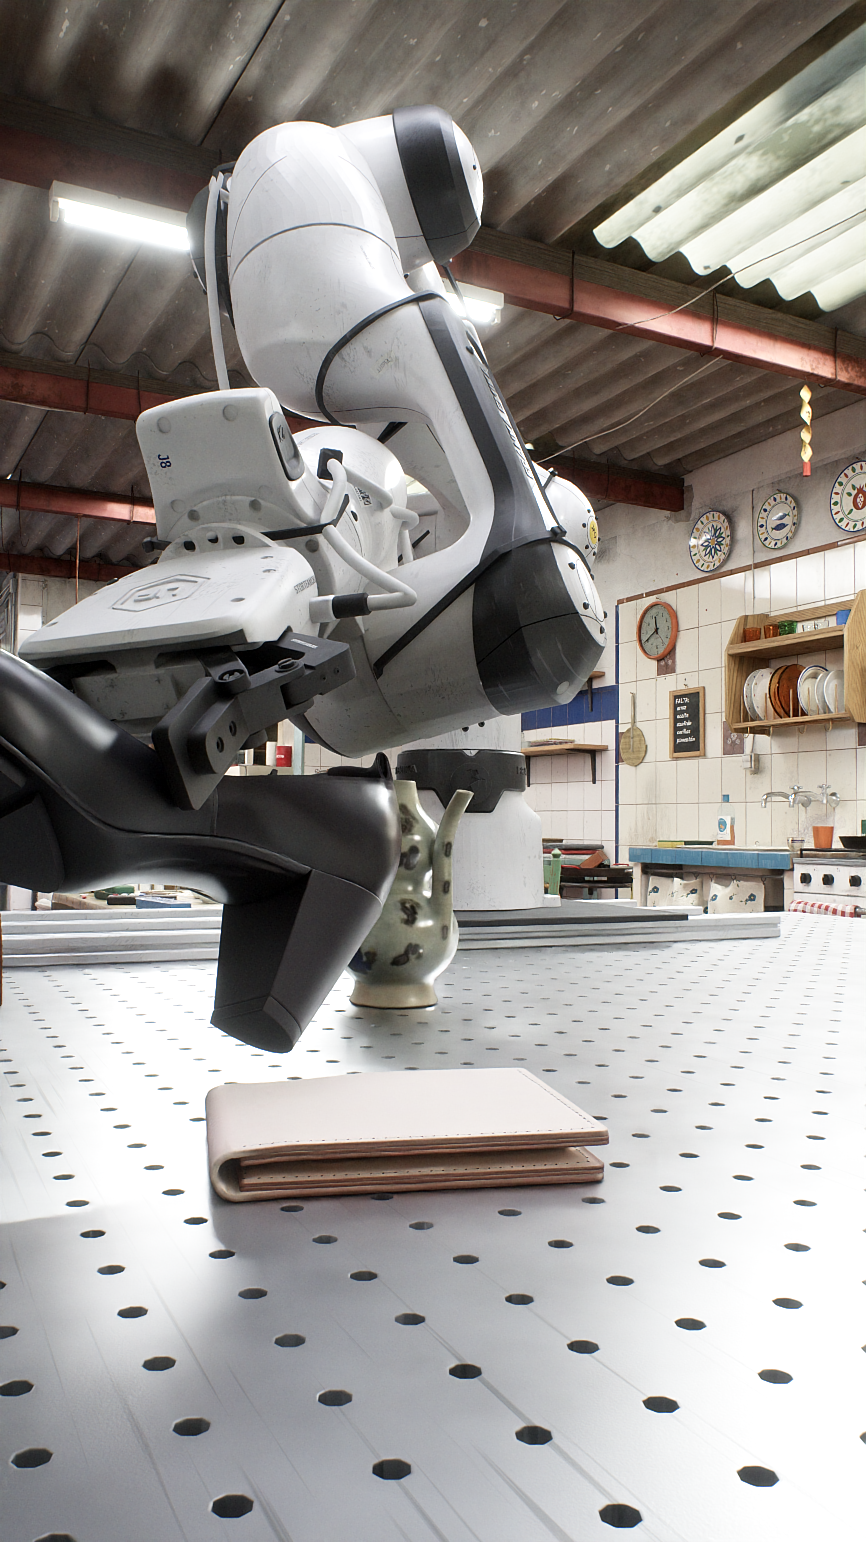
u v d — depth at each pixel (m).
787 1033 0.572
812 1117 0.405
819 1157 0.356
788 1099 0.432
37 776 0.347
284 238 0.690
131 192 2.794
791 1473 0.180
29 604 7.112
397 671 0.613
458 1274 0.261
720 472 5.314
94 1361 0.216
